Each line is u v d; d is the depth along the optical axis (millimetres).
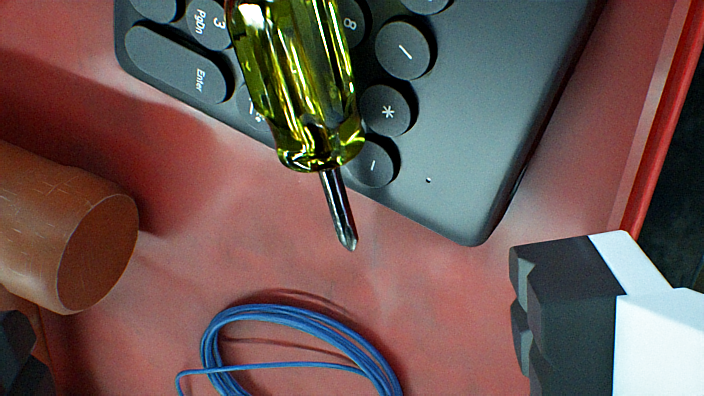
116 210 277
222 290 311
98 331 364
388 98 204
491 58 189
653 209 478
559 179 223
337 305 292
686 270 496
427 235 254
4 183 261
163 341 349
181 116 261
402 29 191
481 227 221
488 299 262
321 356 314
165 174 281
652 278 83
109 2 242
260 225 280
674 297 79
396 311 282
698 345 73
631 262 86
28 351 94
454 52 192
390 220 256
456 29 188
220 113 237
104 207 268
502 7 180
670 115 160
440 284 266
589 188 222
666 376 78
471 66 192
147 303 335
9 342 89
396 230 258
